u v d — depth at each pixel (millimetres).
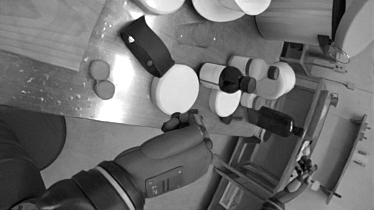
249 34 520
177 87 372
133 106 354
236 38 487
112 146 1289
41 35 191
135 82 341
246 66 444
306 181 417
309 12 375
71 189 105
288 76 536
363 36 340
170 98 370
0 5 142
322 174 1823
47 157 769
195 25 386
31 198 106
